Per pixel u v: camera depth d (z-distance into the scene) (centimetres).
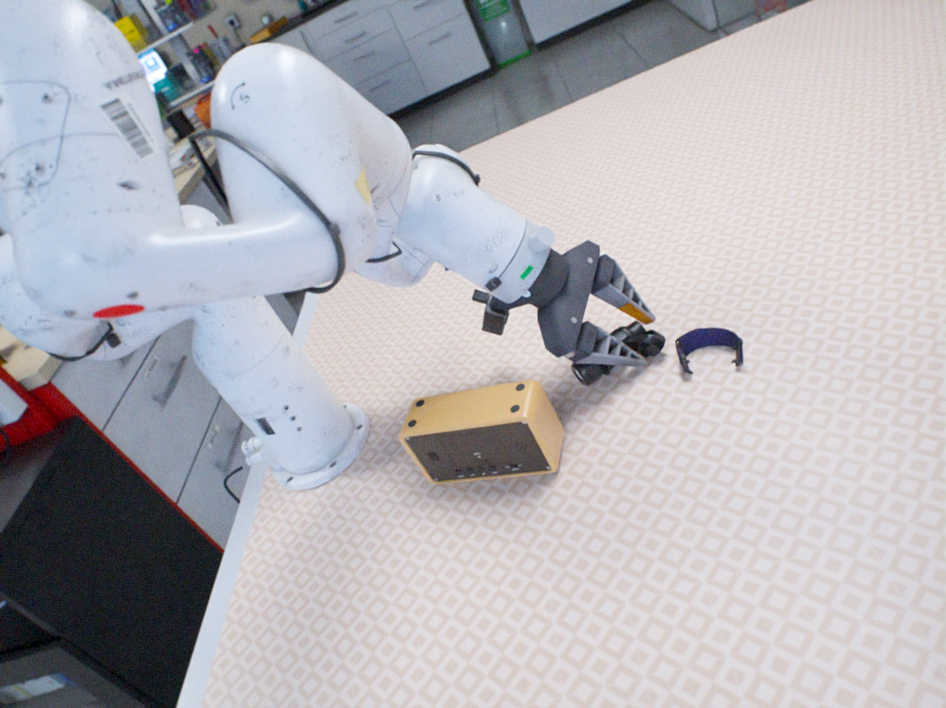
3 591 115.4
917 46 93.3
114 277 33.3
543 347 77.3
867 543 45.7
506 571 56.5
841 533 47.0
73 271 32.4
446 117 465.6
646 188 94.7
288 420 72.0
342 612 60.4
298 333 106.6
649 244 84.0
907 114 81.8
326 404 75.0
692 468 56.5
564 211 99.6
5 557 117.8
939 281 60.2
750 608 45.8
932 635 39.9
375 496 70.2
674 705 43.2
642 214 89.9
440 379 80.9
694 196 88.0
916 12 101.2
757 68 109.2
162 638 144.5
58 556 127.9
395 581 60.6
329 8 458.3
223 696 58.8
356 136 43.2
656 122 109.4
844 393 55.6
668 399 63.4
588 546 55.0
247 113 38.8
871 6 109.3
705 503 53.5
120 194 33.5
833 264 67.6
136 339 63.7
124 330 62.2
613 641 48.1
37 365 140.6
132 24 314.4
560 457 63.6
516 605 53.7
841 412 54.4
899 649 40.1
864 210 71.8
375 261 58.0
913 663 39.3
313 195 38.4
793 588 45.6
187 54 321.0
